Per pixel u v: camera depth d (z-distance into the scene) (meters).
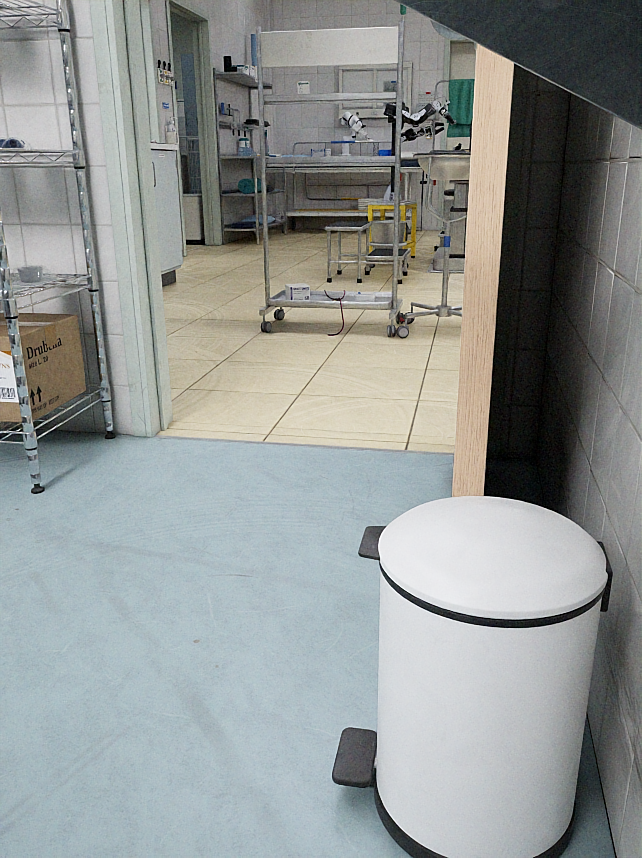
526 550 0.765
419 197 9.108
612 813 0.889
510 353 1.943
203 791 0.958
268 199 9.338
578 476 1.287
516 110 1.739
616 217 1.079
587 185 1.377
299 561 1.514
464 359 1.004
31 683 1.161
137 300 2.076
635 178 0.965
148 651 1.236
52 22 1.799
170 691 1.141
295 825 0.908
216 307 4.260
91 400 2.226
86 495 1.827
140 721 1.080
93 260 2.036
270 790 0.959
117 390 2.196
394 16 8.500
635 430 0.892
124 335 2.119
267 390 2.673
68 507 1.763
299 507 1.754
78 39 1.883
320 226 9.450
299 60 3.224
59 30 1.841
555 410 1.657
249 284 5.082
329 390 2.667
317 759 1.008
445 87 8.636
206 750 1.025
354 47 3.166
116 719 1.084
